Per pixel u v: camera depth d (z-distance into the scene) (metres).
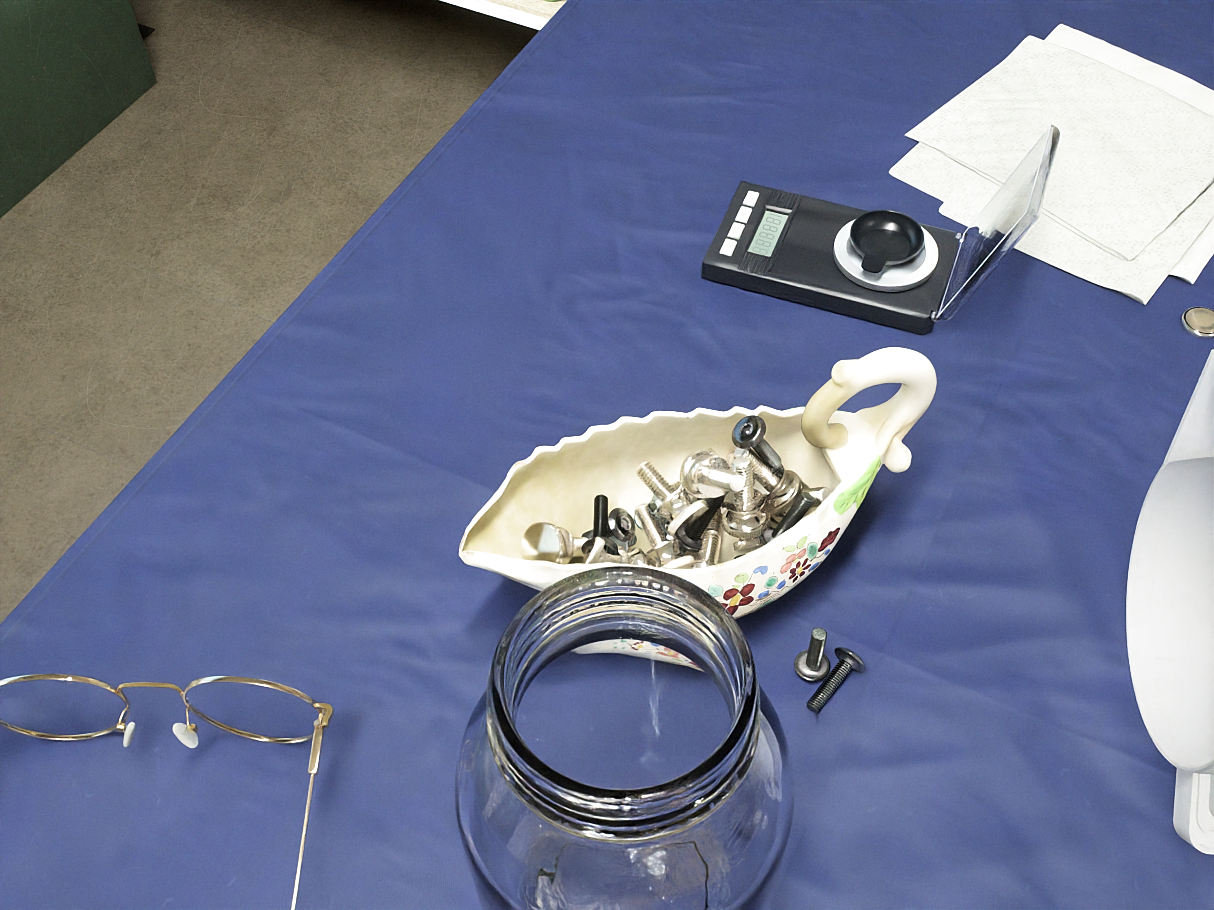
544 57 0.783
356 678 0.533
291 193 2.093
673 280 0.669
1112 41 0.786
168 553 0.571
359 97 2.240
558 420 0.614
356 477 0.595
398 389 0.626
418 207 0.704
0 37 1.941
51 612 0.554
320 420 0.615
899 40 0.789
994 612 0.548
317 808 0.500
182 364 1.875
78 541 0.575
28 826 0.497
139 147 2.167
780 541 0.497
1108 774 0.504
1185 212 0.683
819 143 0.732
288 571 0.565
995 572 0.560
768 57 0.780
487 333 0.648
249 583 0.561
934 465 0.595
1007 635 0.542
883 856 0.486
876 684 0.529
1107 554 0.565
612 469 0.551
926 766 0.507
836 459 0.515
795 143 0.732
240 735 0.513
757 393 0.622
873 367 0.485
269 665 0.537
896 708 0.522
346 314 0.657
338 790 0.504
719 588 0.493
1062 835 0.490
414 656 0.539
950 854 0.486
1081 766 0.506
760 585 0.504
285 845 0.491
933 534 0.572
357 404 0.621
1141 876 0.480
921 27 0.797
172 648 0.543
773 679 0.531
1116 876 0.480
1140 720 0.518
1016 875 0.481
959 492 0.586
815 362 0.634
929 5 0.810
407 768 0.509
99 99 2.162
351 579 0.562
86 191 2.102
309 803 0.467
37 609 0.555
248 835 0.494
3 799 0.503
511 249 0.684
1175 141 0.715
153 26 2.371
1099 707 0.521
